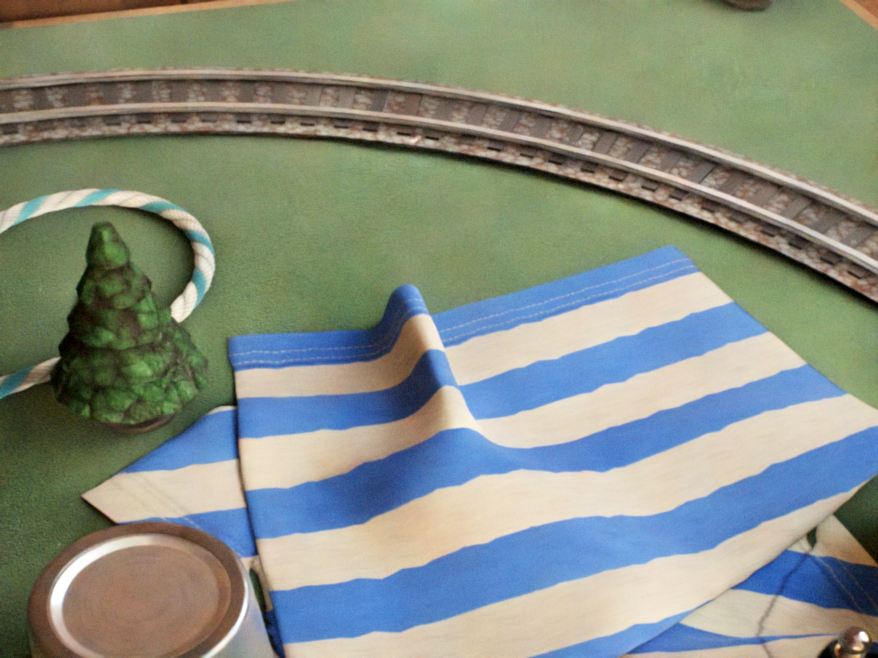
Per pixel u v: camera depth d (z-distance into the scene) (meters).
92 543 0.356
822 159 0.669
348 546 0.451
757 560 0.450
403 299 0.521
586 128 0.666
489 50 0.732
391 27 0.745
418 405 0.484
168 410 0.473
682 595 0.429
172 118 0.645
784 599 0.450
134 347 0.458
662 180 0.629
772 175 0.634
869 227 0.614
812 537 0.475
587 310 0.561
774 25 0.779
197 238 0.572
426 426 0.466
